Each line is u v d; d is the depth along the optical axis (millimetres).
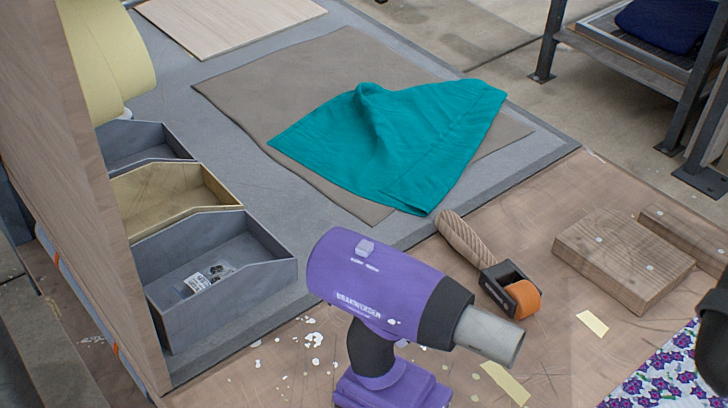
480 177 1020
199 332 786
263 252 893
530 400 744
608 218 916
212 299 770
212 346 788
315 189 992
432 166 1028
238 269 776
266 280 819
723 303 431
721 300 434
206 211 867
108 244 577
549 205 977
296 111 1133
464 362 779
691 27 2563
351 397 684
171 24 1333
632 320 828
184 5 1392
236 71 1220
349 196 981
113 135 996
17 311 1940
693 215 967
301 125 1103
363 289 569
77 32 542
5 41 554
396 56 1266
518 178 1020
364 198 978
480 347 548
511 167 1038
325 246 589
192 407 730
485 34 3172
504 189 1001
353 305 582
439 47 3076
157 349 691
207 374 760
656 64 2534
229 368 767
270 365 770
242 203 967
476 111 1136
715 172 2447
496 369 772
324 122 1110
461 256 900
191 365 768
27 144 720
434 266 886
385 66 1241
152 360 695
